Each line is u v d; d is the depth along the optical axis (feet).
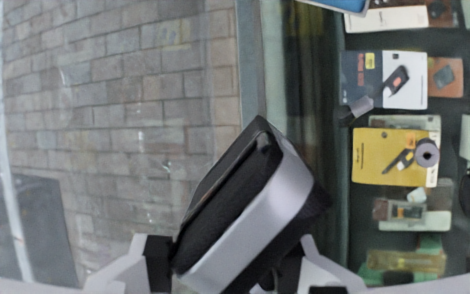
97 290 0.362
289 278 0.461
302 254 0.453
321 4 1.304
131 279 0.416
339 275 0.407
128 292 0.413
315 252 0.457
